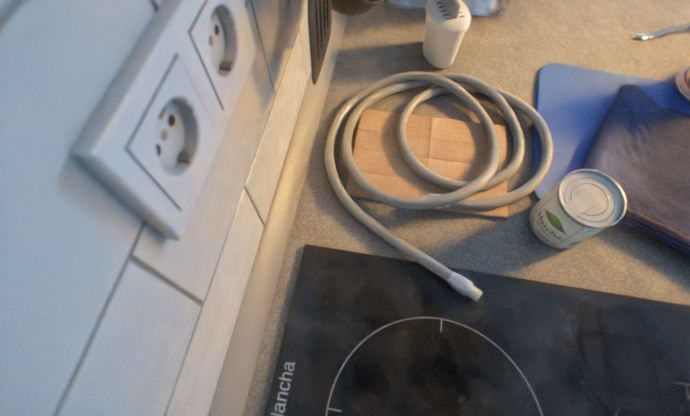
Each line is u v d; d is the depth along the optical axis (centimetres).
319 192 42.8
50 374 14.3
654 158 42.3
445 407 32.1
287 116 40.8
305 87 46.7
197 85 20.1
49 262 13.6
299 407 32.3
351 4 33.8
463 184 41.0
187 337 25.1
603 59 51.5
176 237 20.5
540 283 36.9
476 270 38.1
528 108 46.0
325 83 49.7
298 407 32.3
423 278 37.4
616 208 33.7
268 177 37.3
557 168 43.1
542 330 34.8
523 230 40.1
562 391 32.5
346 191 42.3
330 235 40.3
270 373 34.1
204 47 20.1
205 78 20.8
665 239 37.4
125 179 15.6
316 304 36.4
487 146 44.7
